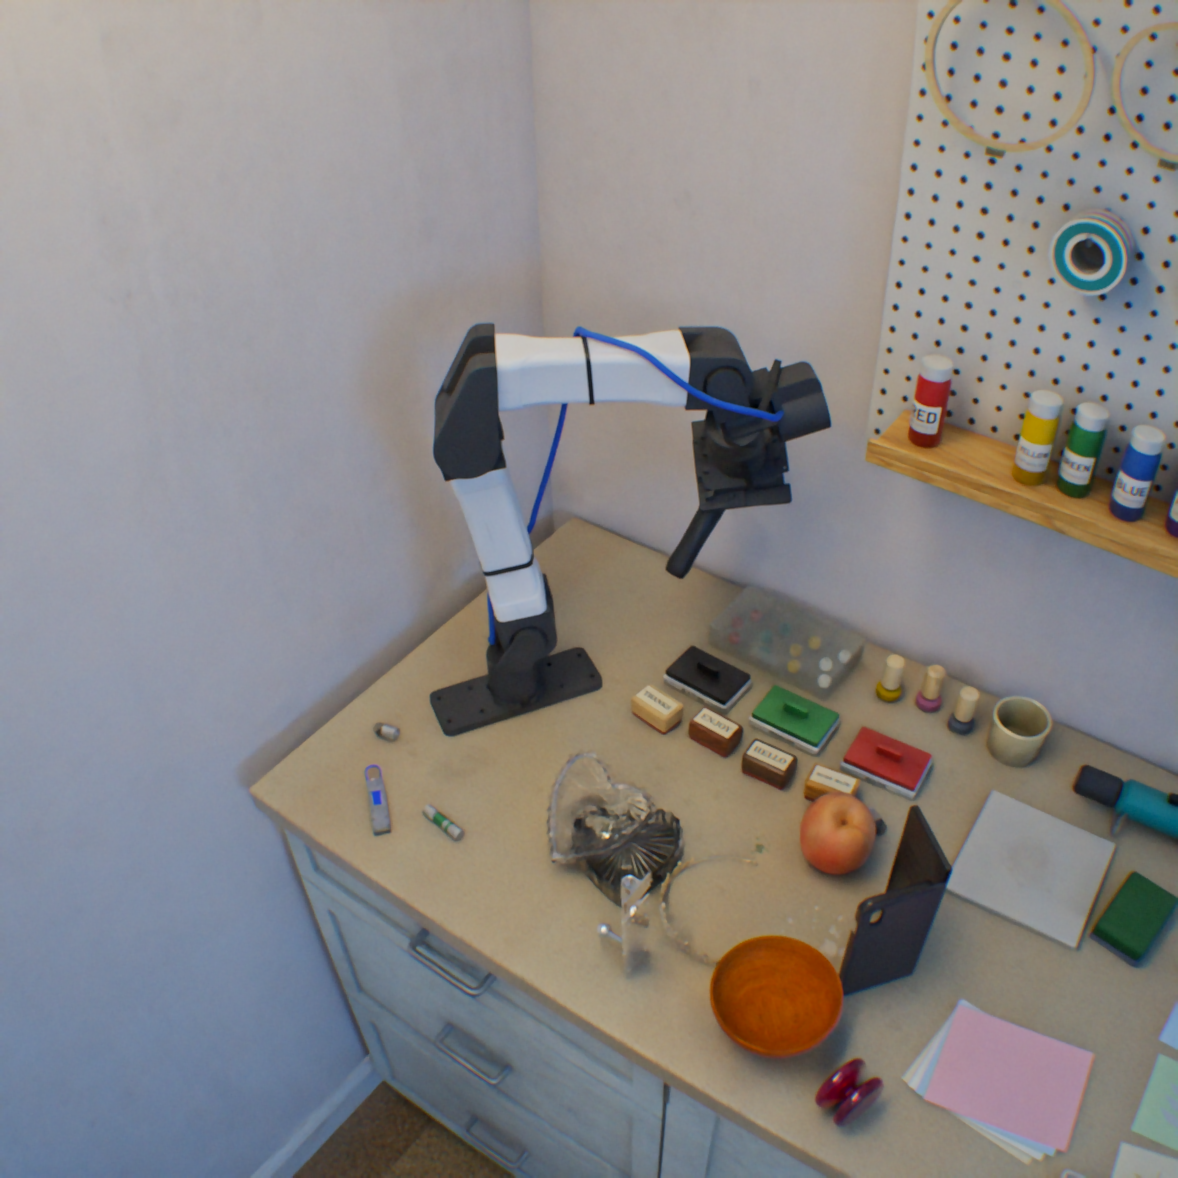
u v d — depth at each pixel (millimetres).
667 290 1276
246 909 1351
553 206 1306
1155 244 874
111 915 1143
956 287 1018
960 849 1118
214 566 1102
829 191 1081
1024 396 1037
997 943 1027
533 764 1222
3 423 833
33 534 899
